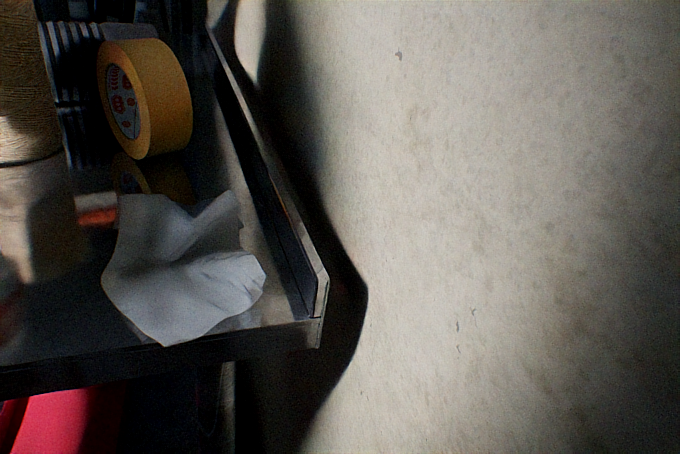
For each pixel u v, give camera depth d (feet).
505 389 0.740
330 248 1.502
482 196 0.759
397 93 1.002
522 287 0.687
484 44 0.725
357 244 1.283
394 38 0.996
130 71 1.495
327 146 1.454
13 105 1.485
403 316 1.055
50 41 1.842
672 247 0.477
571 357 0.610
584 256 0.579
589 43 0.549
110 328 1.055
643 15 0.488
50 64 1.839
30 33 1.462
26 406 2.909
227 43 3.287
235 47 2.973
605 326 0.558
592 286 0.571
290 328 1.162
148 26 2.066
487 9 0.712
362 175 1.214
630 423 0.537
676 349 0.481
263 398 2.986
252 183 1.693
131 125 1.743
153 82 1.495
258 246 1.387
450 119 0.826
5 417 2.739
